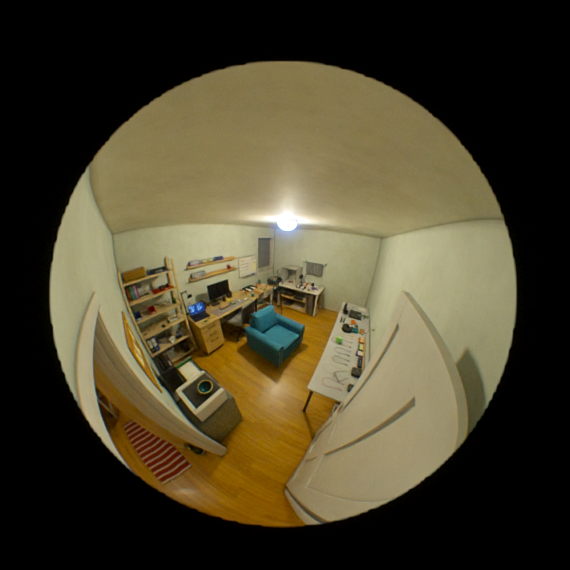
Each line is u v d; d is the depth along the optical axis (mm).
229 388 1881
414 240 979
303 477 519
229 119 135
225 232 2874
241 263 3572
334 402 1734
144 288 1686
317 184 521
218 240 2780
